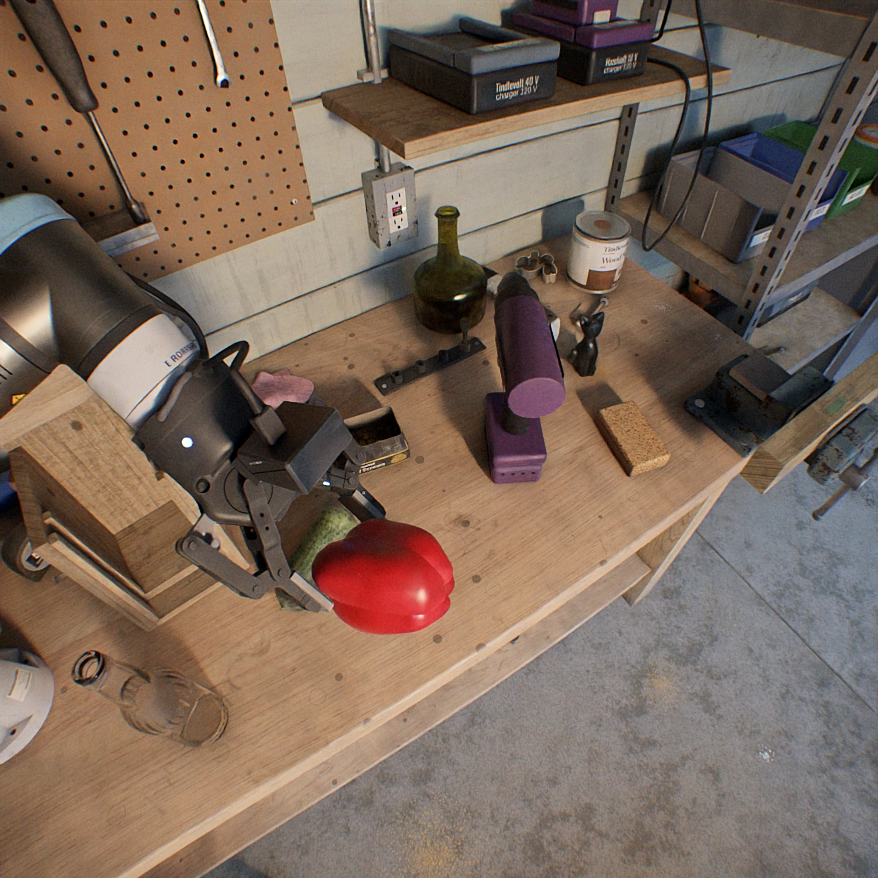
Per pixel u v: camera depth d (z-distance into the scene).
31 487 0.470
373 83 0.676
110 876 0.453
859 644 1.411
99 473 0.590
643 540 0.691
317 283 0.876
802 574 1.557
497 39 0.622
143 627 0.592
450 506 0.712
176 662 0.582
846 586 1.524
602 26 0.609
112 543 0.627
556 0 0.635
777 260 0.846
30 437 0.506
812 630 1.445
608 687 1.380
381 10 0.632
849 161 1.110
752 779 1.216
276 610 0.624
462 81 0.550
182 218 0.654
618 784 1.228
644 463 0.715
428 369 0.866
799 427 0.620
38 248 0.252
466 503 0.714
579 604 1.283
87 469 0.576
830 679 1.356
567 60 0.645
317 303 0.904
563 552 0.666
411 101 0.623
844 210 1.106
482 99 0.559
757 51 1.064
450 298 0.850
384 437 0.769
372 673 0.577
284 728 0.539
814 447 0.652
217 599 0.632
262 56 0.576
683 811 1.182
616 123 0.992
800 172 0.745
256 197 0.692
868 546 1.605
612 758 1.267
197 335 0.314
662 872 1.107
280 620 0.616
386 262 0.940
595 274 0.961
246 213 0.700
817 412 0.635
